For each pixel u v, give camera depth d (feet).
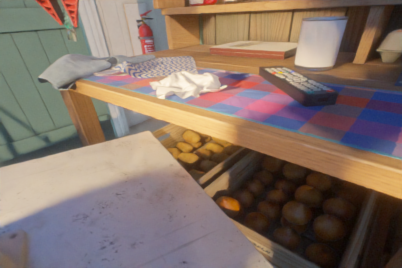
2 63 4.166
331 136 0.800
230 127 0.937
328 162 0.742
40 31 4.344
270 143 0.850
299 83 1.150
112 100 1.460
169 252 0.597
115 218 0.706
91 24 4.960
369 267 1.804
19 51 4.258
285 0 1.822
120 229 0.669
